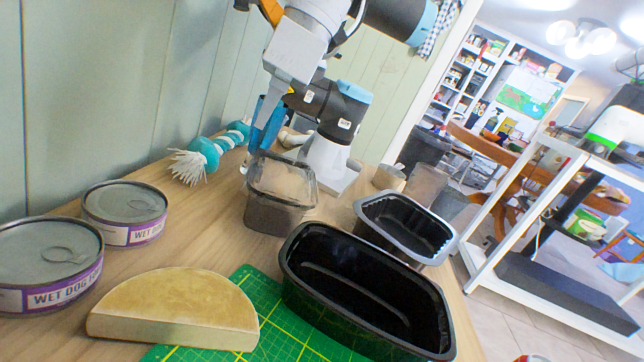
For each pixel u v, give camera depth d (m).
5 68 0.264
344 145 0.676
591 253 3.730
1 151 0.291
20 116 0.294
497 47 4.816
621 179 1.380
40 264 0.245
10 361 0.214
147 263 0.327
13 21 0.255
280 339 0.310
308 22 0.306
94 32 0.329
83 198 0.316
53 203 0.377
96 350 0.240
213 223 0.424
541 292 1.753
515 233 1.558
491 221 3.193
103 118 0.394
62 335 0.240
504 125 2.511
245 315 0.285
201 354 0.267
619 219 3.952
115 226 0.310
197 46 0.522
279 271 0.396
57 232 0.275
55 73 0.308
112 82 0.382
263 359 0.285
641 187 1.381
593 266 3.286
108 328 0.243
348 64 2.030
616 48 3.369
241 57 0.707
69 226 0.286
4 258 0.238
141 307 0.251
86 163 0.400
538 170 2.188
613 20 2.787
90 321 0.237
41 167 0.340
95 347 0.242
